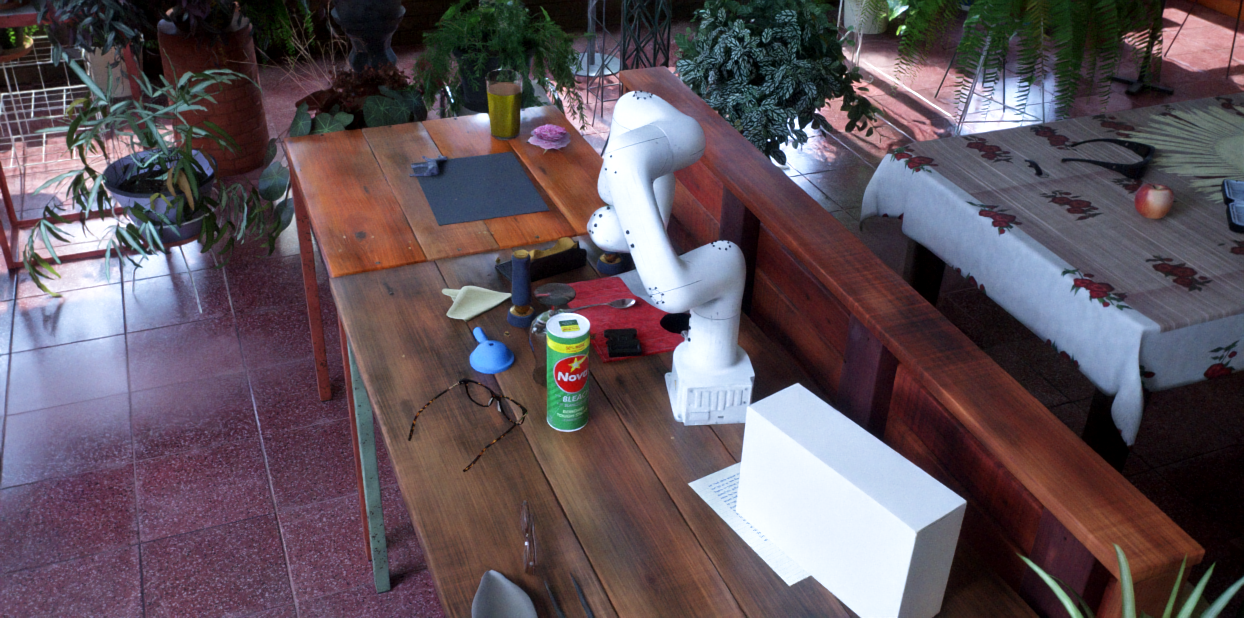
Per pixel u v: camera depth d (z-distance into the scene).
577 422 1.793
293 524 2.667
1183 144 2.799
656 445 1.776
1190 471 2.937
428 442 1.764
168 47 3.955
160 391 3.082
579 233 2.344
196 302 3.462
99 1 3.349
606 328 2.043
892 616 1.435
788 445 1.505
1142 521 1.438
